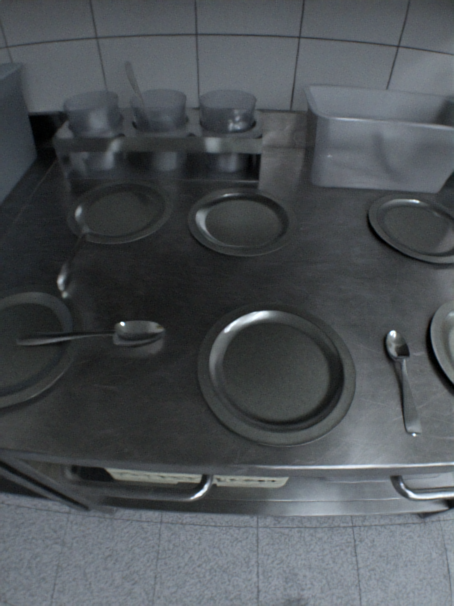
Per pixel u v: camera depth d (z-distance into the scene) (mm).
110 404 381
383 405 381
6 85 584
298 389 393
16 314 461
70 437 355
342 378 396
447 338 438
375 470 343
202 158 736
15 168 662
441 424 364
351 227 590
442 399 384
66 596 864
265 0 579
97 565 927
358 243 562
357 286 500
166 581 908
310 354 424
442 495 400
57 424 364
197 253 544
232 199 638
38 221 598
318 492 902
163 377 403
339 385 392
